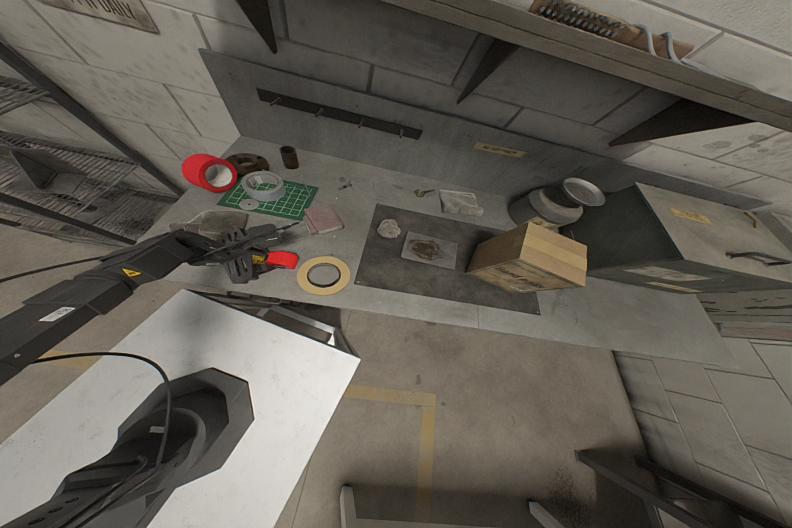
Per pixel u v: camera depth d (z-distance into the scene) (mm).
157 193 1242
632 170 622
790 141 510
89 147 962
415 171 760
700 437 1105
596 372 1439
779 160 558
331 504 917
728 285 584
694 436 1122
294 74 505
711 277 550
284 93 550
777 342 994
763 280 510
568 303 629
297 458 381
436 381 1229
